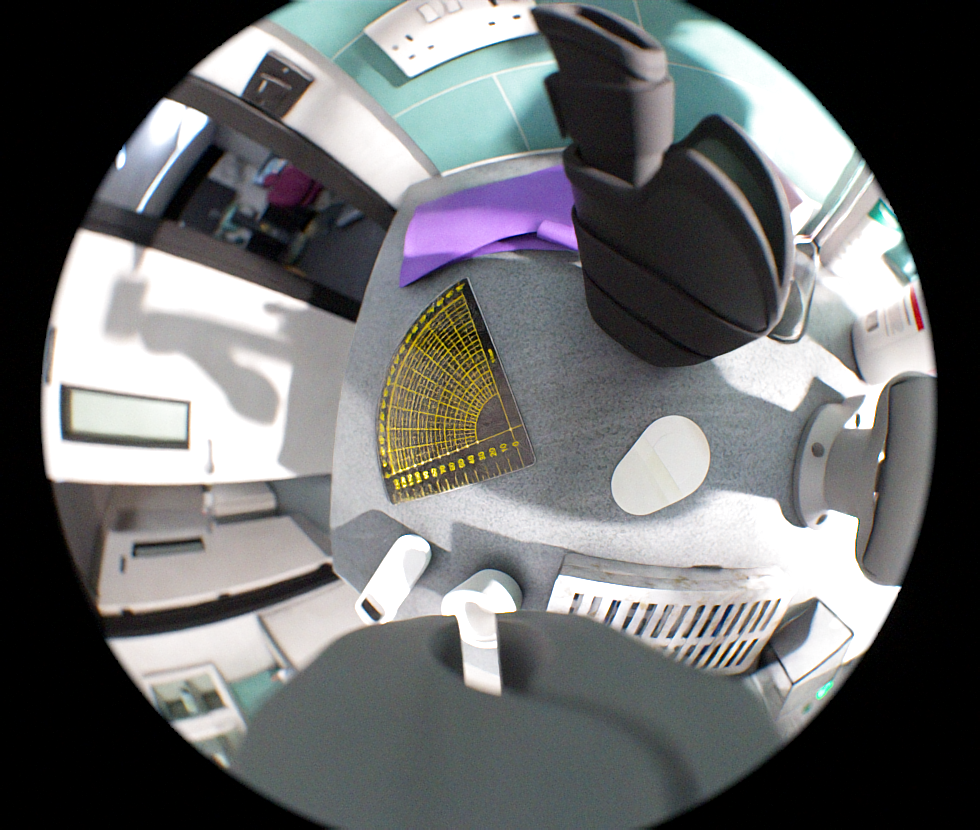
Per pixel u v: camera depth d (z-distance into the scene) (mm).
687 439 136
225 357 612
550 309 187
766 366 111
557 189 166
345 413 279
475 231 201
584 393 172
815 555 61
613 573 132
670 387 146
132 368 228
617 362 164
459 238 208
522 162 210
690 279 58
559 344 182
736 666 56
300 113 103
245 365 703
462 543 201
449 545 206
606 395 165
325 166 211
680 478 136
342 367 1179
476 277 218
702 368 136
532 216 179
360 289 1770
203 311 475
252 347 717
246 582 824
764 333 51
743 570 99
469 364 209
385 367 254
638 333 121
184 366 448
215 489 1650
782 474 98
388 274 272
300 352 939
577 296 178
